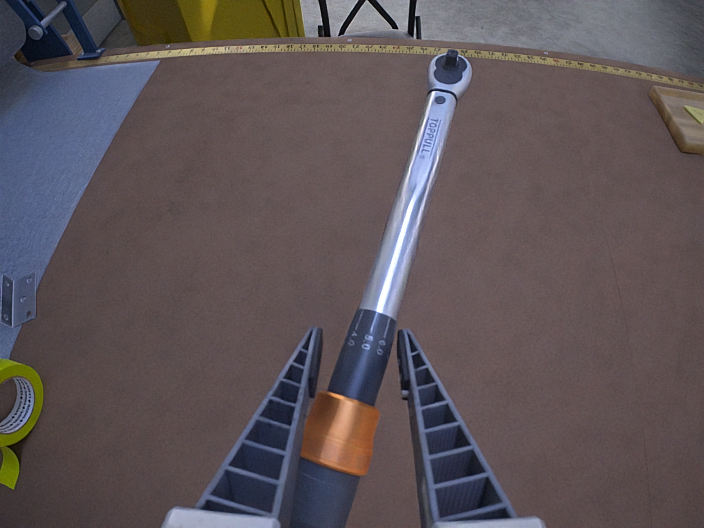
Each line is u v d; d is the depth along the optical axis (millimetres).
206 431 397
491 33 2295
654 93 620
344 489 132
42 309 476
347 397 143
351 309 460
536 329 435
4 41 622
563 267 472
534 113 613
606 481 348
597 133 588
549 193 530
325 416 141
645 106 622
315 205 536
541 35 2287
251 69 703
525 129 595
